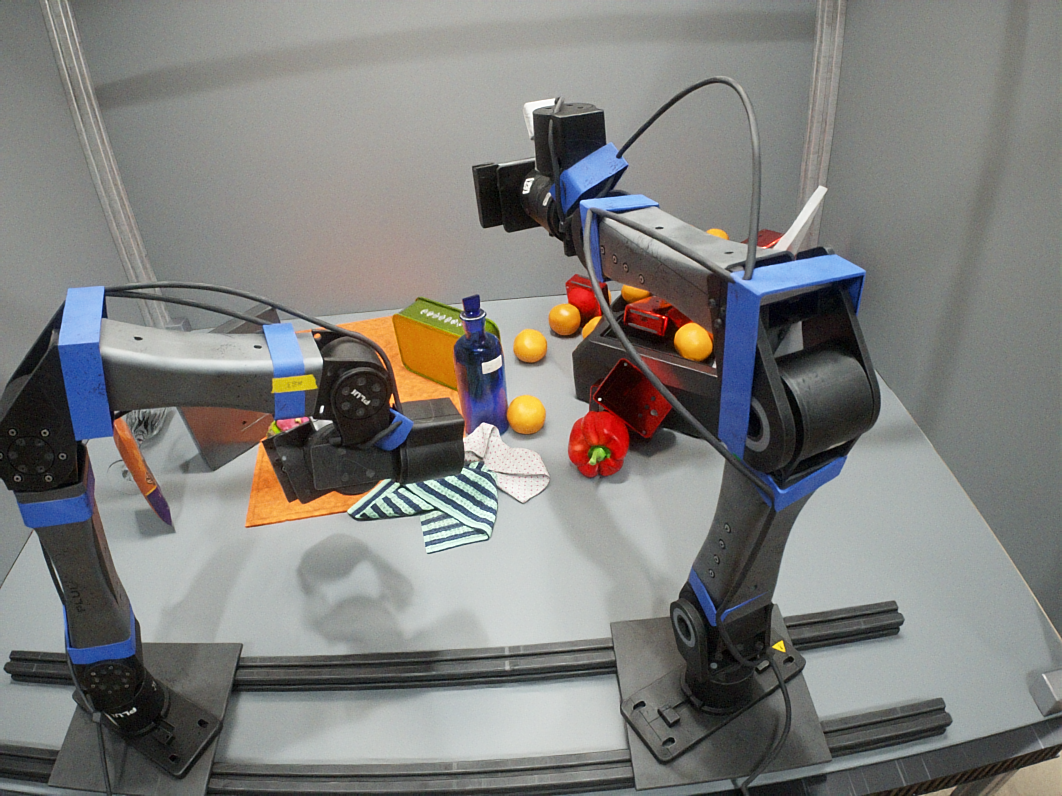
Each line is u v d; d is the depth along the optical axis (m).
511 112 1.185
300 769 0.613
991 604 0.730
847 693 0.668
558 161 0.619
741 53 1.134
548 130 0.598
